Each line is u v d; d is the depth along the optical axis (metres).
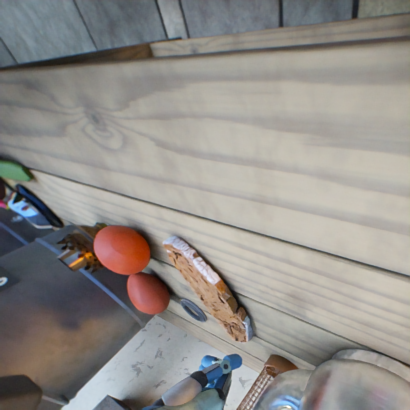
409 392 0.172
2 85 0.206
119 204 0.258
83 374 0.392
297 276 0.187
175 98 0.128
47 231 0.507
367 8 0.522
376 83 0.083
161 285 0.368
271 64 0.094
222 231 0.195
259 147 0.123
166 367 0.596
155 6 0.734
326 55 0.084
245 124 0.118
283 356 0.341
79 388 0.408
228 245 0.206
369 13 0.525
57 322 0.337
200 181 0.165
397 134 0.090
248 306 0.277
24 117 0.227
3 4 1.031
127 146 0.178
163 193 0.199
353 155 0.103
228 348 0.479
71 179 0.276
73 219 0.387
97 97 0.157
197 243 0.231
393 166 0.098
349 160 0.105
